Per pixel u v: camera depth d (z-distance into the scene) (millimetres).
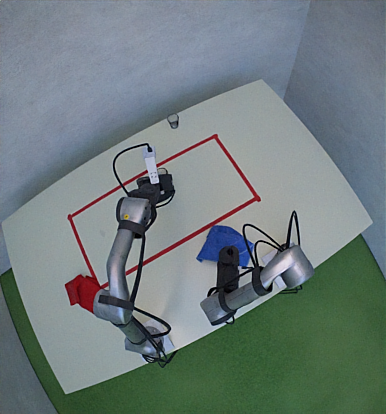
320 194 1040
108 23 720
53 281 995
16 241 1052
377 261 1709
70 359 903
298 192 1047
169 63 1069
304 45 1265
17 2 426
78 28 671
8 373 1301
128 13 720
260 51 1248
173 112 1420
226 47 1125
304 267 501
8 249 1044
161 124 1166
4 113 780
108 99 1082
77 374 884
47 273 1005
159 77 1123
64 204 1086
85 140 1234
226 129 1141
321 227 1003
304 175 1066
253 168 1083
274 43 1222
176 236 1023
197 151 1117
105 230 1043
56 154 1189
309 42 1210
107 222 1052
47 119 965
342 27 918
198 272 983
